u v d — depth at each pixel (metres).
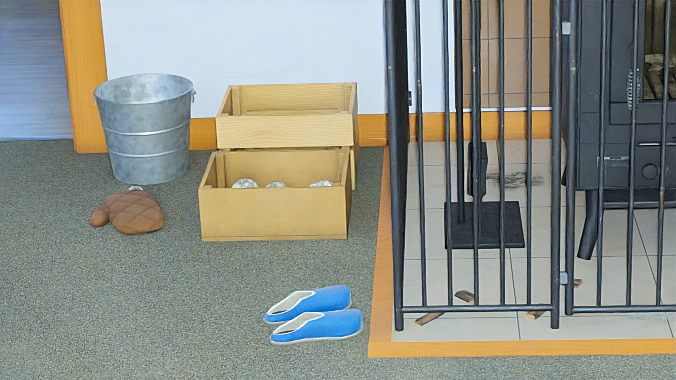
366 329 3.202
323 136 3.892
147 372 3.065
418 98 2.985
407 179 3.960
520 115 4.183
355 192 3.924
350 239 3.644
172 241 3.677
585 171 3.363
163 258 3.586
